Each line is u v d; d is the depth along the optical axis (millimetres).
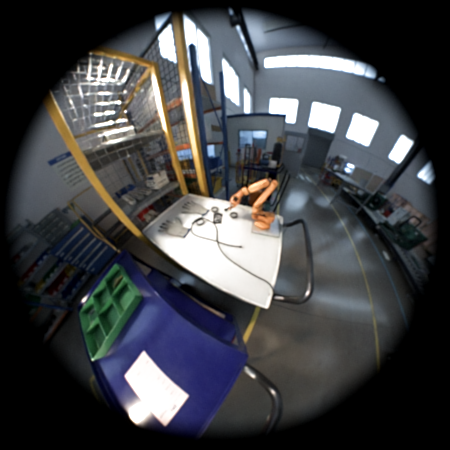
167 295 525
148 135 368
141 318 207
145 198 607
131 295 260
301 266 1030
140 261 533
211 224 539
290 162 3274
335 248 1084
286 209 1910
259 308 782
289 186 2811
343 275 754
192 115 380
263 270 340
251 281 316
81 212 771
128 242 1511
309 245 284
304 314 621
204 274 348
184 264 379
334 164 5071
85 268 715
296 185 2908
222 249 424
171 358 129
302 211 1838
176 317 231
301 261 1079
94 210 987
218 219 562
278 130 2536
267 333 581
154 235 505
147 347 139
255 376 83
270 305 784
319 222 1555
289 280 939
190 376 94
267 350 457
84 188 733
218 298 902
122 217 405
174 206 706
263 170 1494
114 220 1410
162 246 448
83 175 654
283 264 1101
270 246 413
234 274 341
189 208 648
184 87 242
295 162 3127
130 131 289
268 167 1621
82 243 687
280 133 2585
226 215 584
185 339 180
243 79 2596
